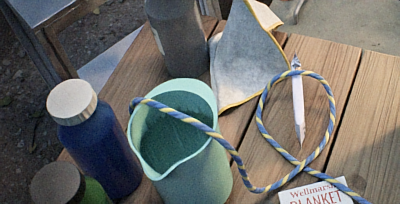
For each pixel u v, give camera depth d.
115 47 1.719
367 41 1.396
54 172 0.575
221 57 0.874
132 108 0.685
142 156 0.684
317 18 1.455
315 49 0.941
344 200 0.748
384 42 1.392
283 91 0.888
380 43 1.390
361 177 0.785
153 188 0.786
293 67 0.848
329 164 0.800
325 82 0.845
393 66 0.911
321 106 0.866
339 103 0.868
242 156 0.815
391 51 1.372
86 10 1.154
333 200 0.749
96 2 1.163
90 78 1.642
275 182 0.770
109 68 1.664
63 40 2.098
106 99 0.892
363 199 0.739
